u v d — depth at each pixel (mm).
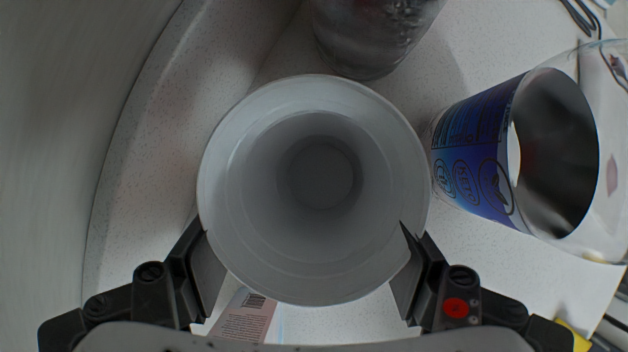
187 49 101
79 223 97
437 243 190
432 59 185
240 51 148
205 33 106
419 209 86
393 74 188
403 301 84
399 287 90
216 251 87
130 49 86
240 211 111
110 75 83
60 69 56
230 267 88
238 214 108
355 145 147
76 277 101
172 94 109
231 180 105
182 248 74
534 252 184
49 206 72
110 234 104
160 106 105
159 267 70
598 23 153
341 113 108
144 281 63
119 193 101
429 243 79
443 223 189
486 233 187
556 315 183
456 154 109
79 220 96
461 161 105
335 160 191
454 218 189
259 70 193
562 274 182
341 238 132
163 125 114
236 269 89
